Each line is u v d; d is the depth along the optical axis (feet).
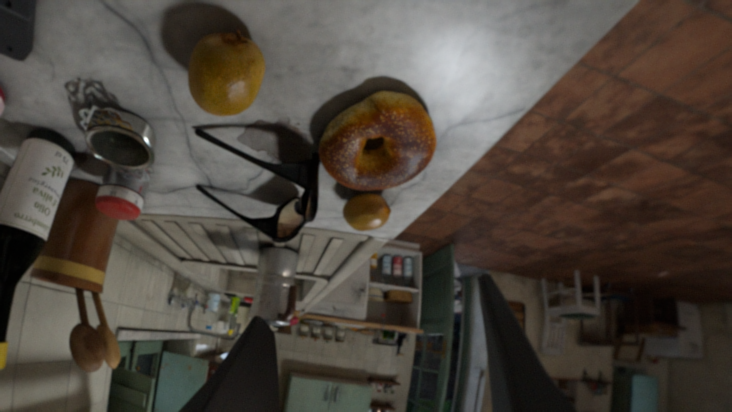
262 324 0.323
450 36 0.294
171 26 0.402
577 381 6.006
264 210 1.241
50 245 1.079
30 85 0.550
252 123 0.679
